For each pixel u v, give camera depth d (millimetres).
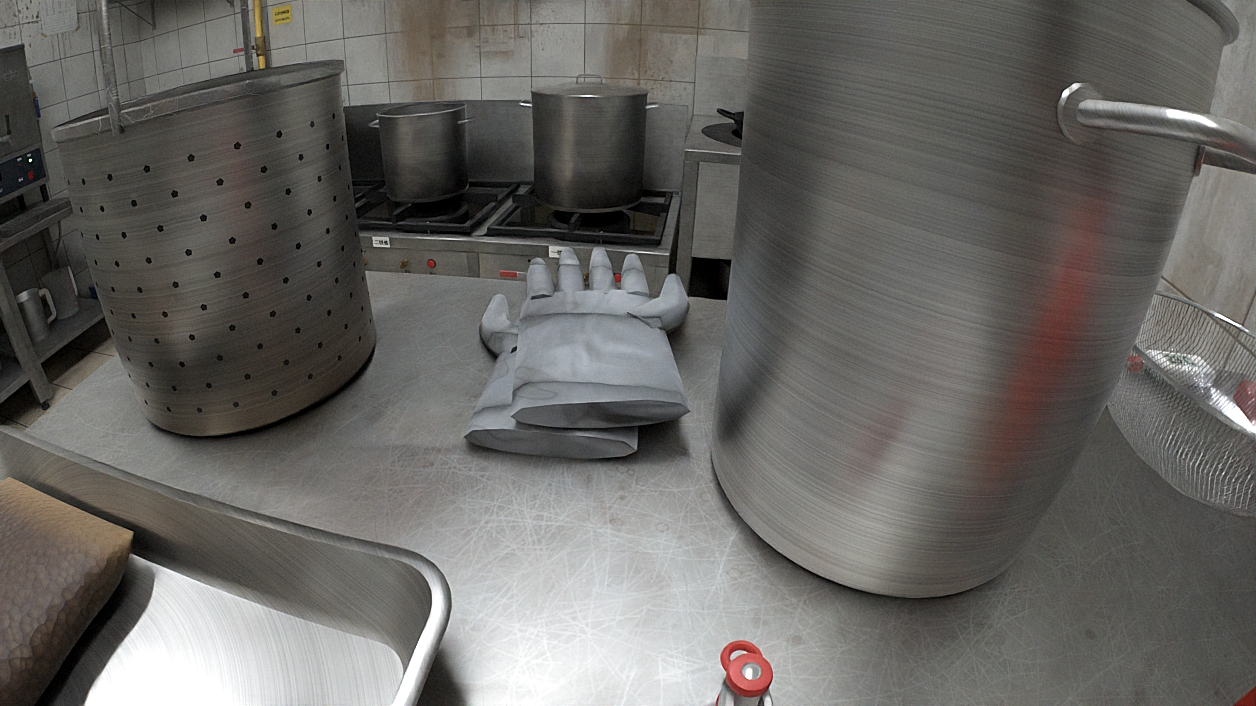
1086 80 115
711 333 441
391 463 311
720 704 186
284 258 297
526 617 232
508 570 253
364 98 2227
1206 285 495
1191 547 233
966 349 167
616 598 242
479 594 241
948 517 200
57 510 218
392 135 1777
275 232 287
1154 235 137
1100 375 166
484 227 1824
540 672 210
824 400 209
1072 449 188
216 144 244
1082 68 114
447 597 194
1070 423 176
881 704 192
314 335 331
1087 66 113
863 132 161
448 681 204
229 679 189
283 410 329
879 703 193
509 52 2055
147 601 212
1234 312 443
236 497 279
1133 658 185
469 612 233
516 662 213
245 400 311
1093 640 199
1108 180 127
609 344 352
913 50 138
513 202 1978
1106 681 179
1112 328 154
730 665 184
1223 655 169
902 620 226
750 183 223
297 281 310
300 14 2058
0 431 244
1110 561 237
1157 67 107
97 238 244
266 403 319
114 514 234
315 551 213
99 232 242
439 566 253
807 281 199
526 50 2043
